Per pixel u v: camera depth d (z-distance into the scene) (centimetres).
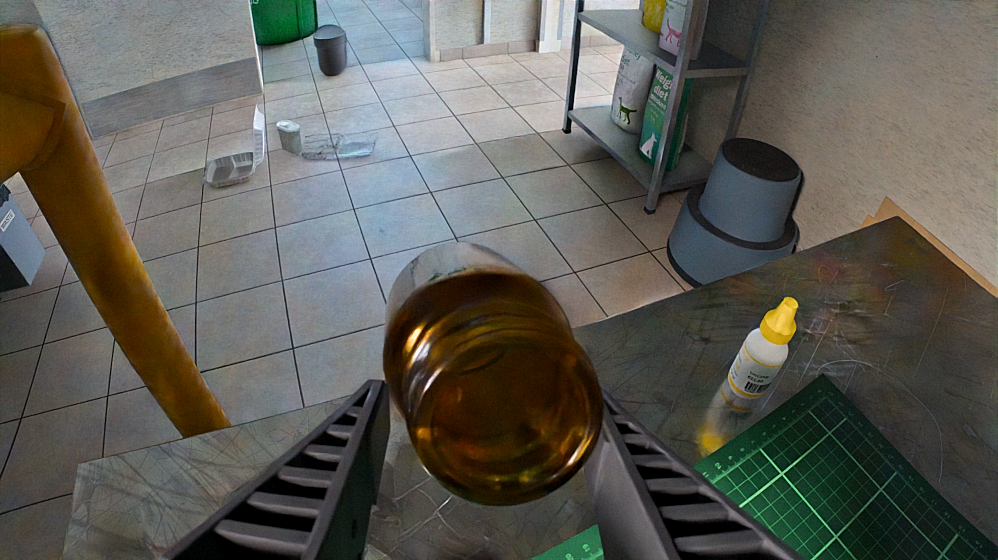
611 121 230.5
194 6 224.9
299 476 8.2
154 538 22.5
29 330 141.2
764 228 153.8
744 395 30.6
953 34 103.3
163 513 23.6
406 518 25.2
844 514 24.7
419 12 395.3
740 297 38.0
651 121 197.3
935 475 26.2
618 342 34.5
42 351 135.4
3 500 100.6
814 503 25.4
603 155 231.2
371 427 10.2
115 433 118.3
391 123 247.2
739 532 7.2
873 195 141.6
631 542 8.2
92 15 202.5
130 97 237.2
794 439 28.6
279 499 7.5
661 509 7.9
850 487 25.9
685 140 222.7
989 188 105.1
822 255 42.2
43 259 168.1
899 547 22.8
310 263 172.3
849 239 44.2
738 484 26.6
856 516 24.5
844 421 29.4
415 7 407.2
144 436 119.1
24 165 36.3
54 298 153.0
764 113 176.5
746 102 183.3
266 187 205.2
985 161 104.5
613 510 9.5
